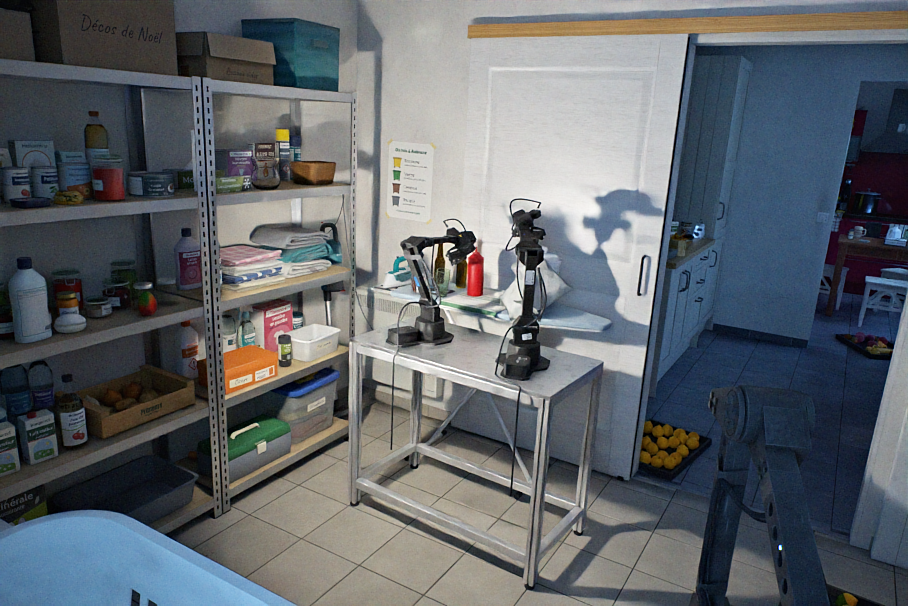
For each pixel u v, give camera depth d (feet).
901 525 8.974
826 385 15.778
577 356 8.944
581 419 11.173
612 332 10.570
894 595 8.526
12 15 6.349
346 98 10.184
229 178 8.751
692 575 8.714
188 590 2.641
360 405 9.493
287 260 10.134
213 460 9.173
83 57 6.837
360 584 8.230
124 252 8.946
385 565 8.605
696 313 17.261
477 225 11.416
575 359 8.823
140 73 7.281
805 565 2.139
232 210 10.377
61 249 8.220
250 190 9.150
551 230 10.749
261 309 10.745
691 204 17.396
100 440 7.877
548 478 10.948
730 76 16.317
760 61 17.724
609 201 10.164
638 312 10.274
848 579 8.792
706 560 3.038
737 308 19.298
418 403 10.706
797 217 18.027
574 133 10.228
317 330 11.520
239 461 9.747
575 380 8.105
